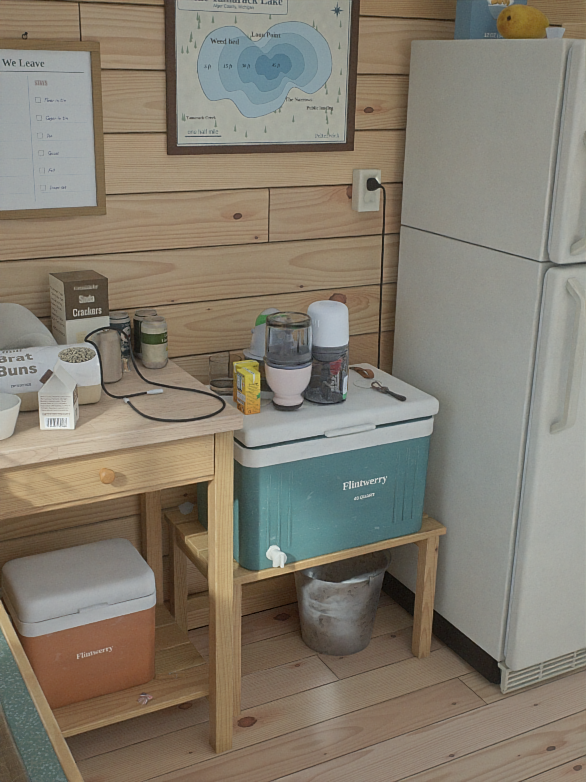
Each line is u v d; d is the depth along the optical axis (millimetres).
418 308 2727
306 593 2754
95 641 2287
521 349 2365
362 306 2860
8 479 1920
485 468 2552
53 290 2321
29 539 2573
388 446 2487
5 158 2253
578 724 2533
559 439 2379
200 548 2520
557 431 2336
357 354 2903
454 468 2675
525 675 2638
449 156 2514
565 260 2216
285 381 2340
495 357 2456
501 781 2324
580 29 2325
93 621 2265
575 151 2135
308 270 2737
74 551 2412
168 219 2495
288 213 2654
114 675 2344
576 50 2081
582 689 2676
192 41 2380
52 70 2245
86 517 2634
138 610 2315
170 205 2486
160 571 2716
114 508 2667
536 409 2345
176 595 2769
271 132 2551
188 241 2539
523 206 2292
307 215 2684
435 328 2668
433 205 2602
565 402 2293
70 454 1939
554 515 2452
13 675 1180
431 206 2611
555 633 2592
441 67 2495
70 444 1932
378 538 2570
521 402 2390
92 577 2294
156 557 2696
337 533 2497
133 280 2498
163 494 2727
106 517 2663
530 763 2387
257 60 2474
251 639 2870
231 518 2205
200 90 2426
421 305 2712
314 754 2400
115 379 2274
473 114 2408
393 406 2460
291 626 2941
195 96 2425
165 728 2480
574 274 2241
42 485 1958
